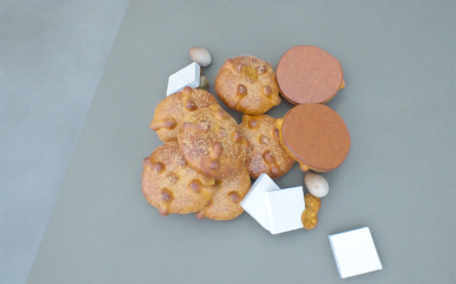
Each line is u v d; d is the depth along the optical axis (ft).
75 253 2.142
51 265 2.121
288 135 2.019
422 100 2.426
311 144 2.035
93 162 2.365
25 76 2.898
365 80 2.507
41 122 2.724
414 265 2.026
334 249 2.034
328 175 2.255
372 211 2.155
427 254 2.046
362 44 2.626
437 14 2.700
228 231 2.151
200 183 1.894
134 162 2.351
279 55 2.622
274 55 2.624
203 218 2.108
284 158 2.179
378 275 2.015
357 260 1.993
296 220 2.055
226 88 2.275
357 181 2.231
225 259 2.089
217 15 2.796
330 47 2.629
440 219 2.118
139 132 2.434
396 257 2.047
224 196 2.055
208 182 1.943
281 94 2.495
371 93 2.465
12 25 3.113
